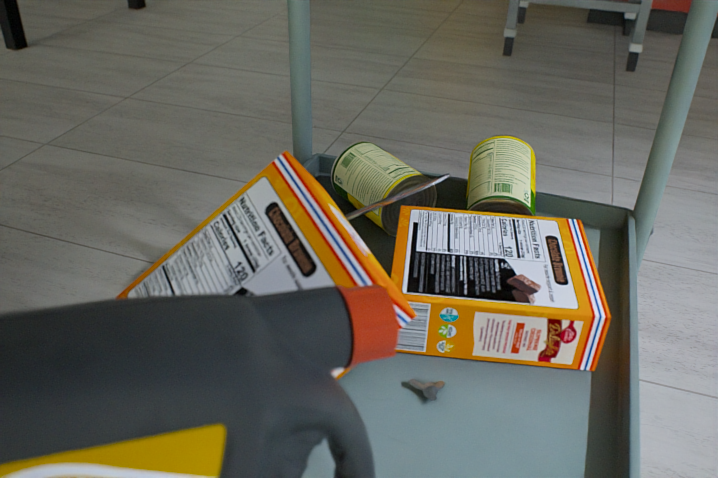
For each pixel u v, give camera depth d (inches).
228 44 82.69
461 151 57.03
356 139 58.75
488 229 24.17
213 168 53.53
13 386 9.83
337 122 61.94
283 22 91.94
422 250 22.93
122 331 11.33
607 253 27.23
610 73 75.95
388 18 94.69
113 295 39.23
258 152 56.18
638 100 68.66
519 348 21.13
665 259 43.45
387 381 20.85
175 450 10.63
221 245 18.63
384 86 70.46
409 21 93.49
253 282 17.36
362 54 79.90
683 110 24.54
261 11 97.09
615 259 26.86
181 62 76.44
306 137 31.18
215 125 60.94
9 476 9.64
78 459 10.02
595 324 20.20
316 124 61.46
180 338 11.43
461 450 18.59
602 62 79.43
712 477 28.74
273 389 11.43
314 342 13.14
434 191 27.89
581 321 20.20
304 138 31.16
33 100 65.92
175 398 10.54
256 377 11.33
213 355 11.30
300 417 12.16
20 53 79.20
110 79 71.32
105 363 10.51
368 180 27.28
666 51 84.31
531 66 77.35
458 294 20.85
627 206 49.42
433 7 100.90
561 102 67.55
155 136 58.70
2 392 9.71
